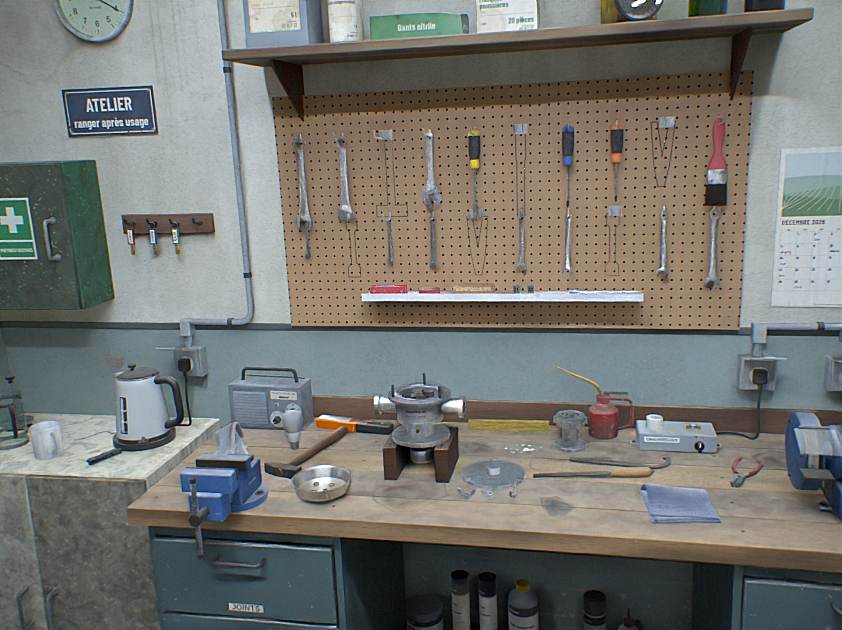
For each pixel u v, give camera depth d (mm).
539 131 2143
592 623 2288
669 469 2011
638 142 2099
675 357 2235
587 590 2455
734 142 2053
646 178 2116
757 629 1700
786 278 2124
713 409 2226
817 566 1623
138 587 2216
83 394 2657
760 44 2012
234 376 2529
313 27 2061
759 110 2047
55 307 2390
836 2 1959
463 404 2002
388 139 2227
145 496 1988
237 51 2013
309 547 1886
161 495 1989
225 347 2512
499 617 2539
